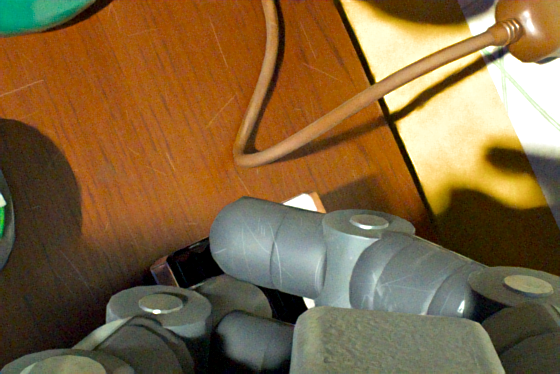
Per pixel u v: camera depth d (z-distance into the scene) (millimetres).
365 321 66
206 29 447
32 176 387
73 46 410
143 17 431
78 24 414
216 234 169
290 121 459
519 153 447
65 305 381
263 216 166
